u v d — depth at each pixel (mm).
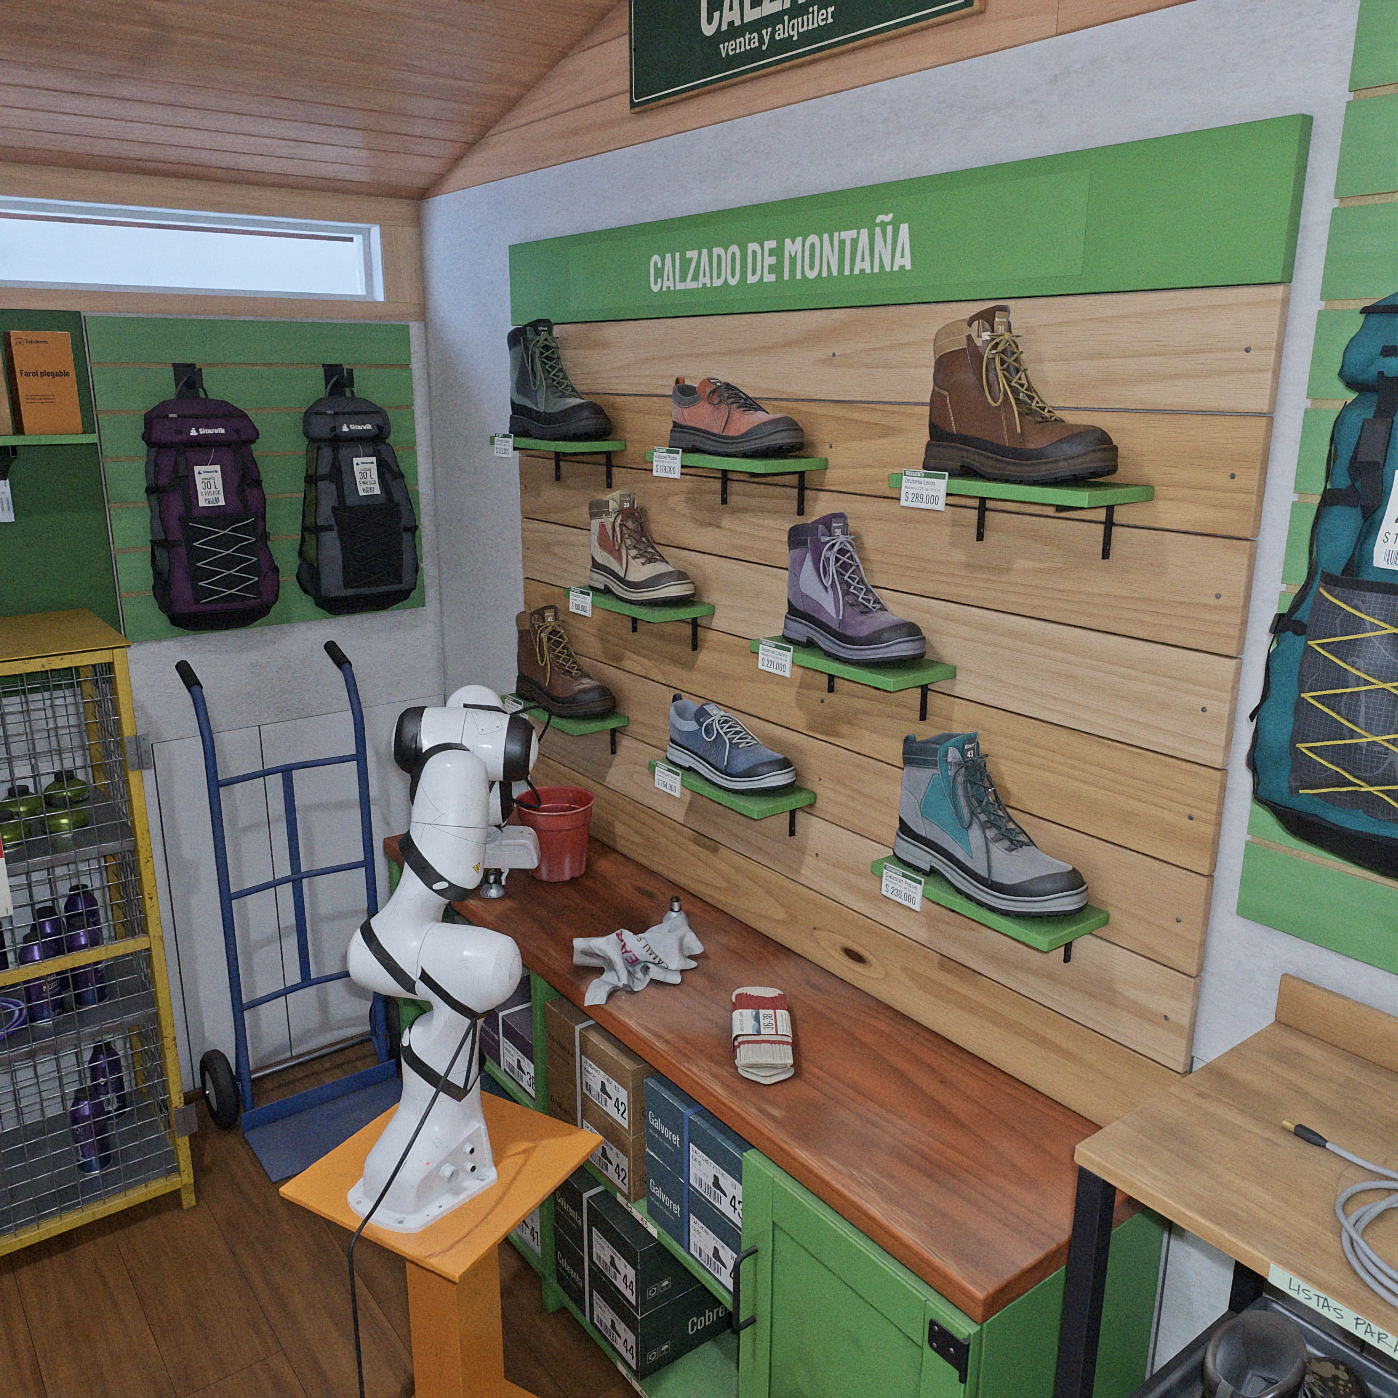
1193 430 1366
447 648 3153
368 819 2911
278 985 3102
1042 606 1573
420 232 2897
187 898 2907
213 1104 2890
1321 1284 993
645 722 2394
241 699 2883
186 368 2629
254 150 2481
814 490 1893
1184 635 1416
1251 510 1326
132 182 2505
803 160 1825
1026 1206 1479
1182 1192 1104
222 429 2586
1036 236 1484
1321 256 1246
